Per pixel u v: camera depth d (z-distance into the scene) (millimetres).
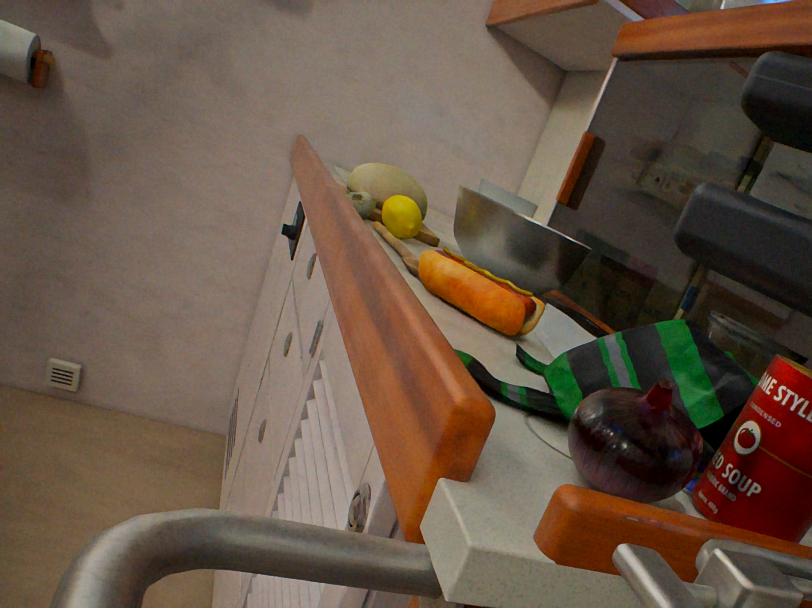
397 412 379
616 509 295
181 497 1738
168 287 1852
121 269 1785
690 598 157
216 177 1763
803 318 997
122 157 1659
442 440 310
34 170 1600
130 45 1551
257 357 1541
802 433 404
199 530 251
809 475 412
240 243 1867
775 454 413
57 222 1674
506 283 698
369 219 1074
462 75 1862
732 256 236
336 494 582
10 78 1492
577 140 1797
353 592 485
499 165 2026
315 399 806
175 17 1557
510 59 1886
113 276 1786
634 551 168
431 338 373
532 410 490
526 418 463
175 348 1940
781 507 421
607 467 363
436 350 356
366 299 518
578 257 1079
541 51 1854
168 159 1700
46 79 1507
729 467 434
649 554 170
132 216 1733
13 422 1686
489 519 299
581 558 297
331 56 1722
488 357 578
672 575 165
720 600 169
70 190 1651
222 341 1980
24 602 1230
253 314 1976
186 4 1552
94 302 1799
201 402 2046
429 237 1124
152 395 1980
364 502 468
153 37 1560
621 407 374
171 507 1683
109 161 1653
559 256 1048
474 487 322
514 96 1941
